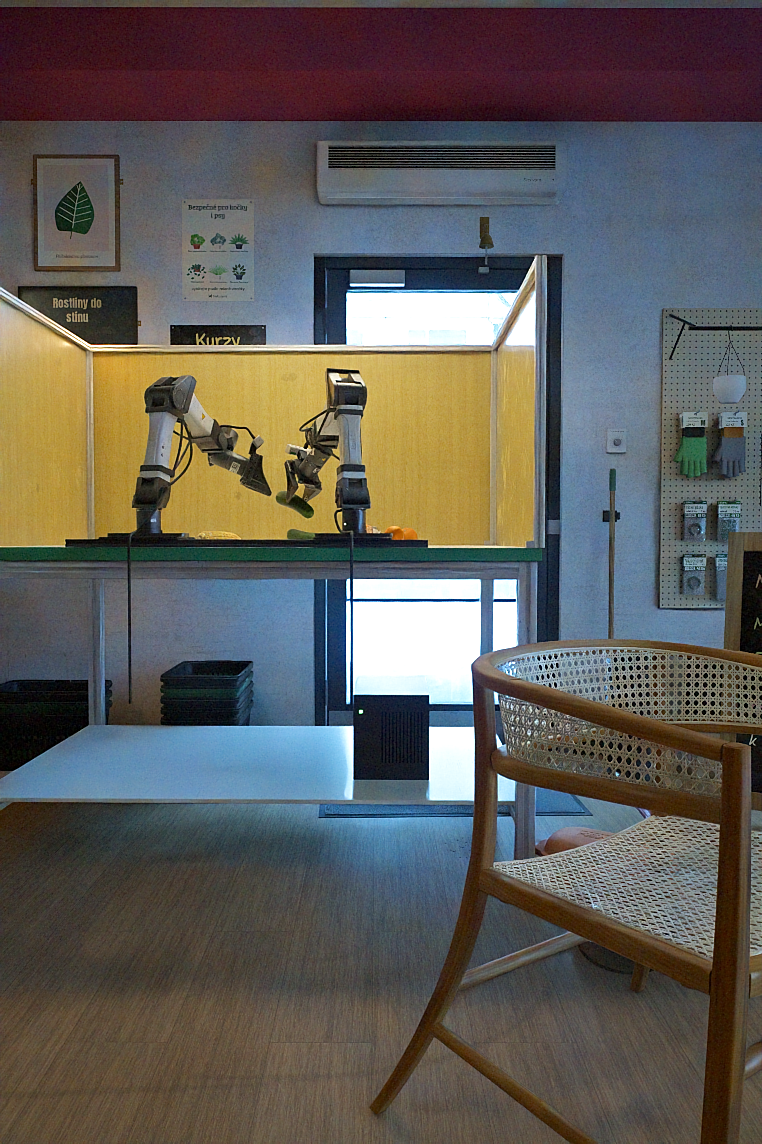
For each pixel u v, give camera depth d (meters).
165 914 2.136
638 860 1.405
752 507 3.712
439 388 3.185
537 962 1.896
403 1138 1.338
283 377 3.193
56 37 3.272
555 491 3.767
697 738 0.978
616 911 1.150
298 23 3.270
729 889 0.945
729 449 3.620
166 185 3.686
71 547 2.215
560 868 1.433
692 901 1.248
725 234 3.693
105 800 2.292
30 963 1.888
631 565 3.743
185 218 3.687
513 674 1.419
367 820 2.855
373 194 3.559
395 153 3.511
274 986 1.793
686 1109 1.407
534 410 2.194
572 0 3.227
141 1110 1.402
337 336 3.748
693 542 3.717
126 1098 1.433
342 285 3.740
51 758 2.706
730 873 0.944
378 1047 1.578
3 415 2.514
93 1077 1.488
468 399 3.185
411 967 1.873
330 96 3.469
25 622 3.752
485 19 3.270
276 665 3.758
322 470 3.203
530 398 2.383
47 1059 1.540
